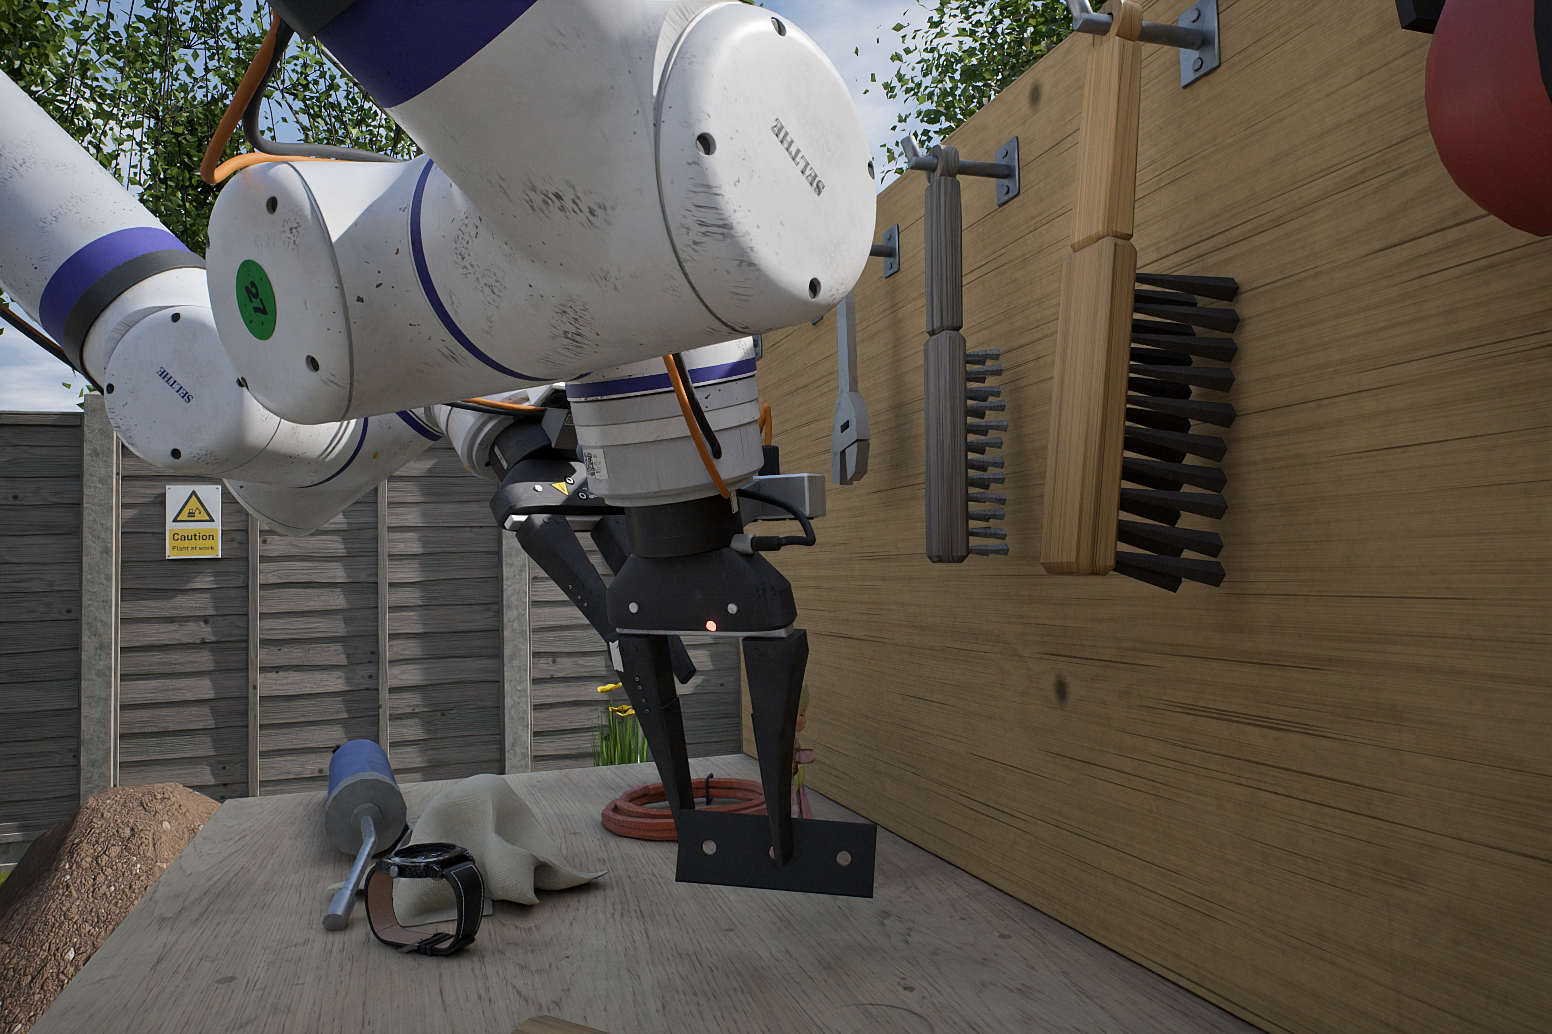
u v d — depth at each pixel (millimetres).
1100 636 640
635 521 553
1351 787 469
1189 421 565
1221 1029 526
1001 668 749
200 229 7322
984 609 770
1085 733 655
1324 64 480
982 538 772
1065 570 505
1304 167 491
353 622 4601
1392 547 448
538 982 611
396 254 386
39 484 4261
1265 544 515
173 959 667
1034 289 705
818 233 335
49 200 648
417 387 420
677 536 544
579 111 296
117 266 641
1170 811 582
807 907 731
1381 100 452
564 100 294
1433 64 340
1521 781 397
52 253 641
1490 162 326
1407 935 443
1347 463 470
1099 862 643
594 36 289
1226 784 541
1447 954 426
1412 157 438
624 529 739
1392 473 448
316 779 4516
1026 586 717
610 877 817
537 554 688
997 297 750
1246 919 529
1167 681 583
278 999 598
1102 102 524
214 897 795
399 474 4699
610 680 4942
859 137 354
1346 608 471
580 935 688
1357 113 463
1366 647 461
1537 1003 392
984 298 767
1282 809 507
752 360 548
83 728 4217
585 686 4902
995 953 636
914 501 877
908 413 886
